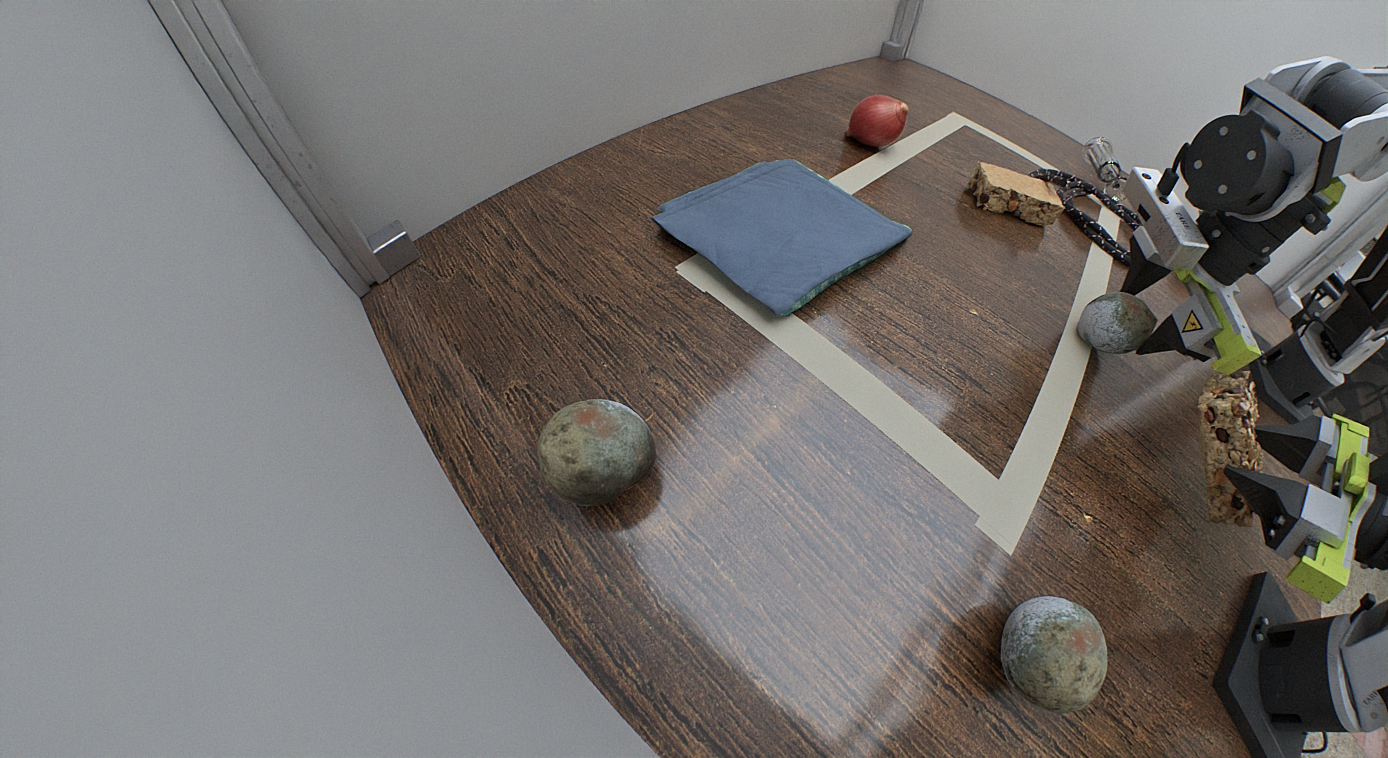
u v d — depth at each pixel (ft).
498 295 1.157
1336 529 0.344
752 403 0.983
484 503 0.843
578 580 0.771
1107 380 1.039
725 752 0.611
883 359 1.055
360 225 1.116
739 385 1.008
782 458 0.913
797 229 1.226
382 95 0.910
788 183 1.362
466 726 0.292
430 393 0.982
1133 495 0.844
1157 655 0.627
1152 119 1.595
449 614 0.435
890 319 1.128
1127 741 0.539
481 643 0.449
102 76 0.175
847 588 0.768
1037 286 1.239
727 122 1.734
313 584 0.254
